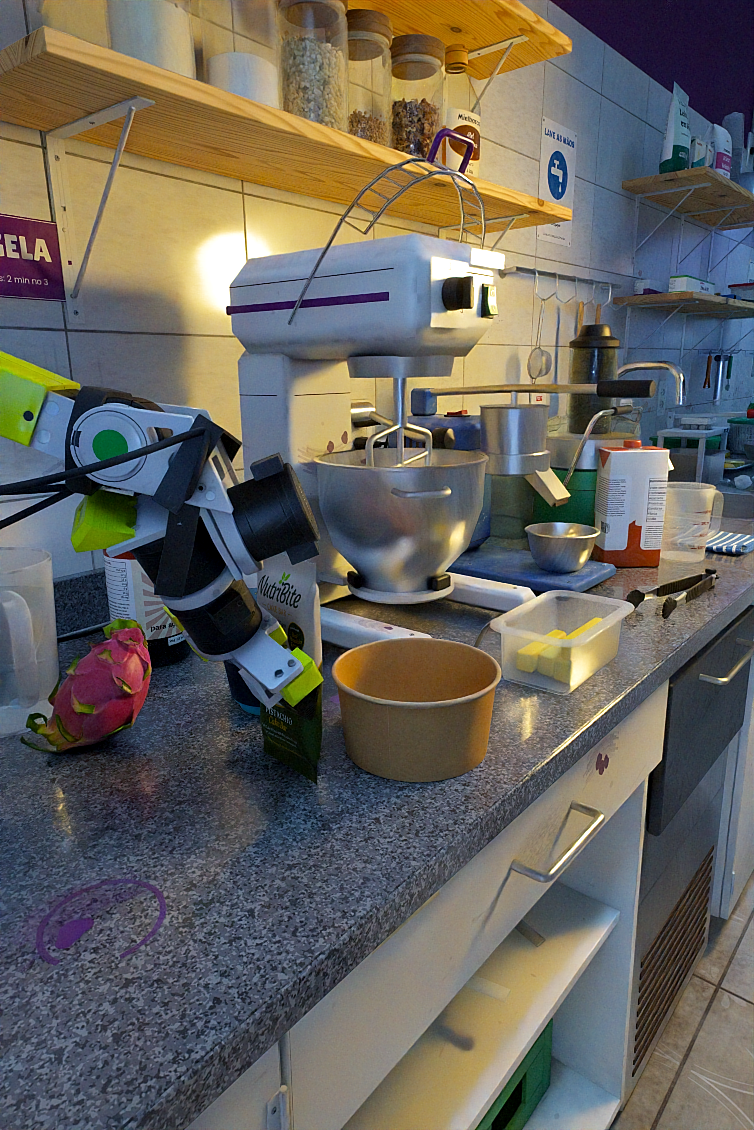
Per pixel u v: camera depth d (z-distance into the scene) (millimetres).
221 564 504
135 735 699
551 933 1073
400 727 595
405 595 902
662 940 1286
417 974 597
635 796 1062
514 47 1343
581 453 1306
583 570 1137
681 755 1132
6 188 854
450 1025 928
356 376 871
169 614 599
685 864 1343
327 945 443
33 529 935
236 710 746
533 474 1119
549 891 1157
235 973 423
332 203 1242
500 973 1004
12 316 878
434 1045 901
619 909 1118
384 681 724
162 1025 392
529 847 731
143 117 824
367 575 921
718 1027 1439
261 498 479
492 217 1383
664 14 2104
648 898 1188
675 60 2210
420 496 800
